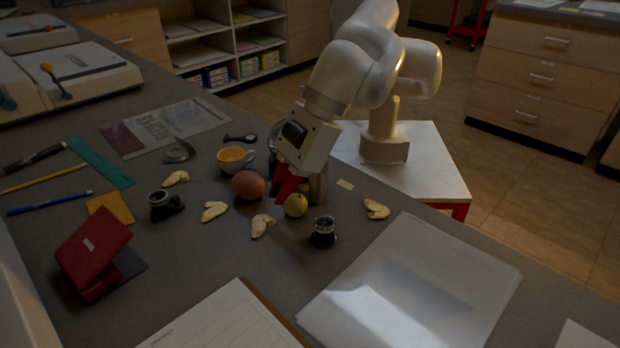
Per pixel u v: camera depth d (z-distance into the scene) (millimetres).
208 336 478
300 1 3272
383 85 519
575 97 2153
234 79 3227
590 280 1615
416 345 468
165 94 1114
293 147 575
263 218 659
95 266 510
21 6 2133
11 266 390
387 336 478
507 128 2526
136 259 586
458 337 477
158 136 903
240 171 699
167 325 490
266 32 3531
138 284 549
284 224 653
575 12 2001
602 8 2073
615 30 1890
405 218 661
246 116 995
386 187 740
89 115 1000
